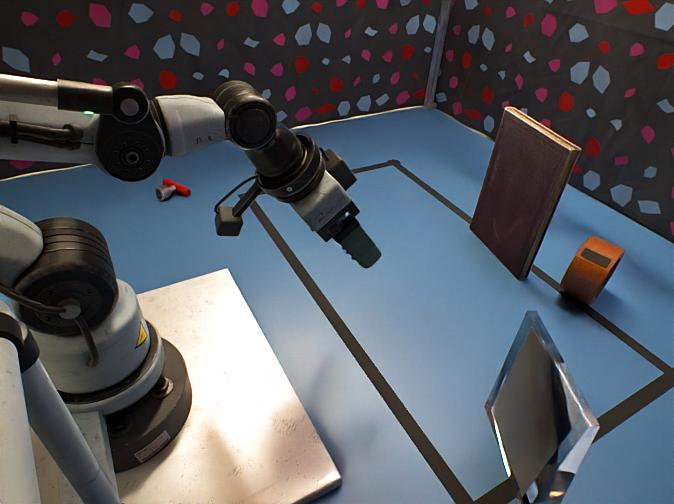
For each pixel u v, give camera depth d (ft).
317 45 3.661
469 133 4.070
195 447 1.644
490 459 1.725
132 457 1.539
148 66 3.162
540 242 2.398
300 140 1.489
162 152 1.109
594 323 2.307
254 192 1.483
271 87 3.664
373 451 1.728
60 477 1.262
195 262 2.532
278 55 3.541
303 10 3.459
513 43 3.549
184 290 2.268
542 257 2.711
